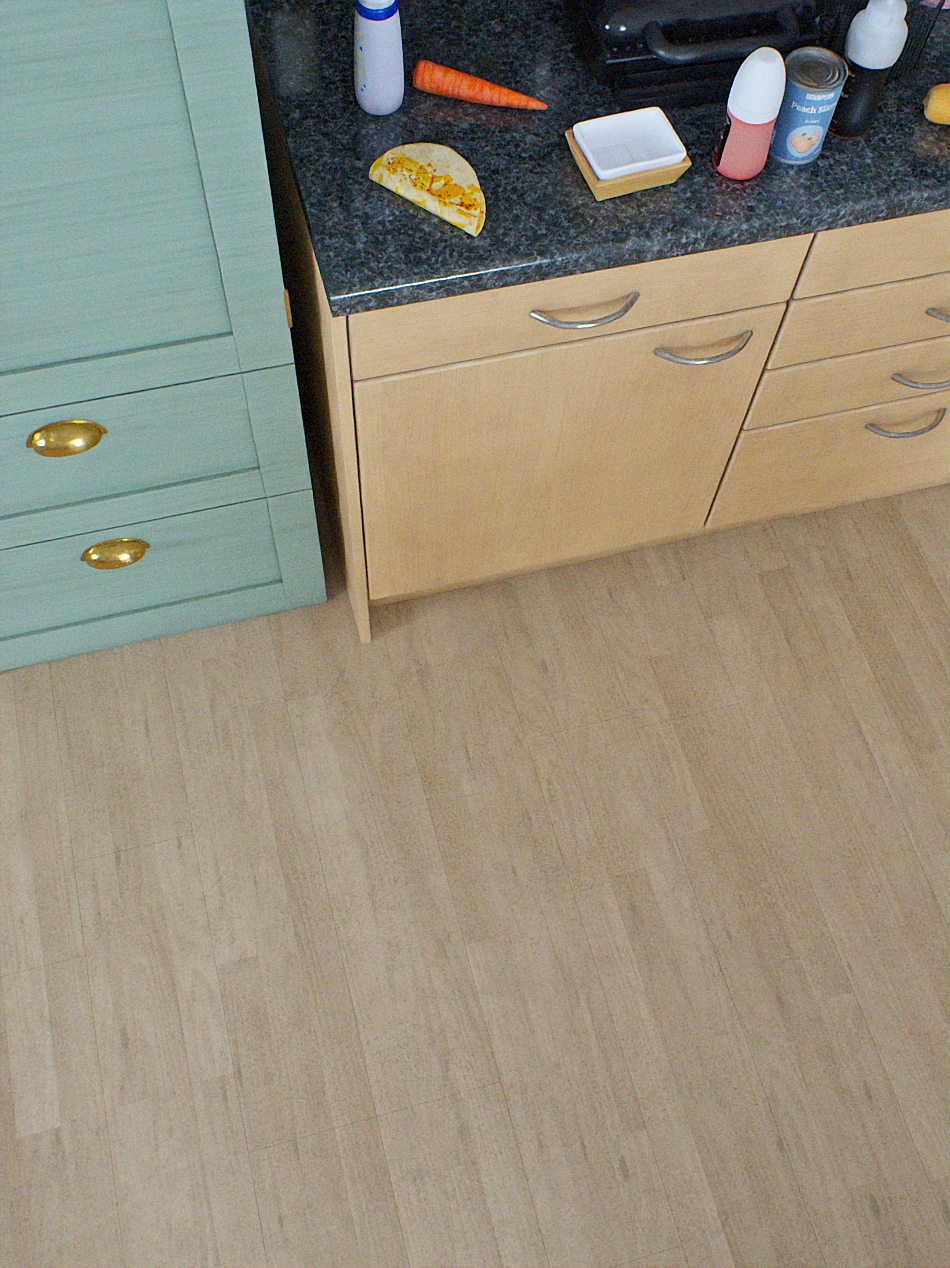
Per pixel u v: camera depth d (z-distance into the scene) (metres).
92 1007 1.891
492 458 1.785
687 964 1.962
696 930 1.987
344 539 2.025
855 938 1.993
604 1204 1.796
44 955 1.923
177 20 1.144
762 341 1.710
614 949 1.967
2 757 2.069
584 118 1.529
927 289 1.706
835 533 2.350
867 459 2.091
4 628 1.987
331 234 1.421
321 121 1.506
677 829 2.064
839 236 1.556
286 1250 1.750
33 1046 1.861
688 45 1.463
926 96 1.534
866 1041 1.919
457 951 1.955
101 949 1.931
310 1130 1.824
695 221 1.457
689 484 2.004
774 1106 1.869
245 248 1.409
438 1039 1.892
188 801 2.048
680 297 1.578
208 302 1.478
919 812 2.097
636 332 1.620
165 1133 1.813
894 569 2.319
